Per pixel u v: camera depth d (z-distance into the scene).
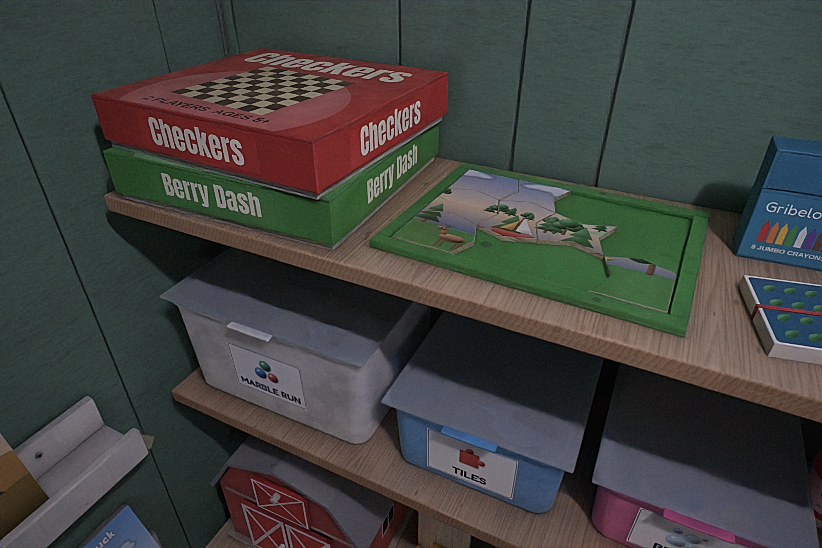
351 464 0.661
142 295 0.733
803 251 0.465
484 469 0.597
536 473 0.561
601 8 0.527
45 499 0.600
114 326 0.705
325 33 0.675
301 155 0.438
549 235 0.503
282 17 0.691
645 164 0.582
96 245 0.652
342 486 0.783
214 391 0.761
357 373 0.606
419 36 0.623
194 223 0.545
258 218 0.508
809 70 0.480
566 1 0.538
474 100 0.632
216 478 0.858
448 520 0.610
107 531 0.761
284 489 0.793
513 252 0.488
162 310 0.771
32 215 0.576
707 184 0.565
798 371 0.367
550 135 0.613
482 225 0.519
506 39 0.582
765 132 0.518
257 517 0.872
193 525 0.963
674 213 0.546
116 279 0.689
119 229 0.675
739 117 0.522
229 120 0.465
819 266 0.466
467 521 0.599
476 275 0.458
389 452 0.675
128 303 0.715
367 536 0.796
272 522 0.858
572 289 0.432
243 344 0.666
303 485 0.768
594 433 0.700
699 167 0.560
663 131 0.558
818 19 0.460
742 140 0.530
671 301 0.427
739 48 0.494
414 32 0.623
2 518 0.564
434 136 0.648
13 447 0.623
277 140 0.443
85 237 0.637
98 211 0.643
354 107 0.496
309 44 0.693
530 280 0.442
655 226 0.529
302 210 0.480
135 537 0.792
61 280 0.623
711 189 0.565
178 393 0.758
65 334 0.645
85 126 0.603
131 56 0.630
